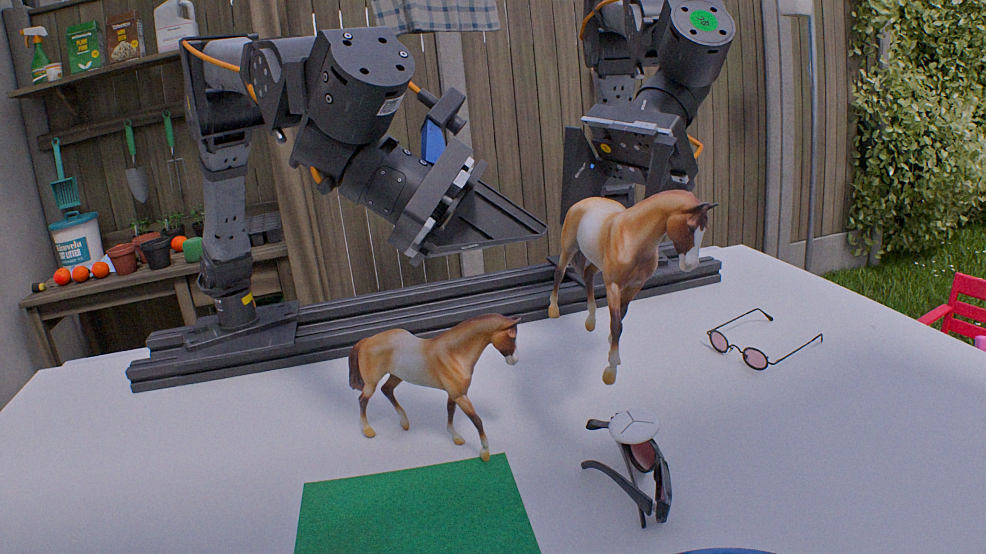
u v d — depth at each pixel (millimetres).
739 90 2510
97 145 1855
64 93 1638
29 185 1745
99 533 478
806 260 2527
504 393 700
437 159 444
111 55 1653
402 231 432
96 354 2001
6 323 1486
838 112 2752
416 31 1520
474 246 450
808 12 2056
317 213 2179
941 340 654
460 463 570
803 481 468
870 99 2747
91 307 1604
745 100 2534
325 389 752
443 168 403
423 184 398
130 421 696
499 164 2313
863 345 684
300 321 927
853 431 519
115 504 525
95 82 1780
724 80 2473
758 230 2786
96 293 1597
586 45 786
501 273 1015
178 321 2146
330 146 409
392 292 977
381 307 955
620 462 546
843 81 2702
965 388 539
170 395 764
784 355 697
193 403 738
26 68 1660
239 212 738
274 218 1964
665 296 938
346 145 410
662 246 1080
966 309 1630
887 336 695
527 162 2342
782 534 412
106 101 1816
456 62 2117
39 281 1755
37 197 1804
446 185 402
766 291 907
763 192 2723
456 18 1500
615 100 814
